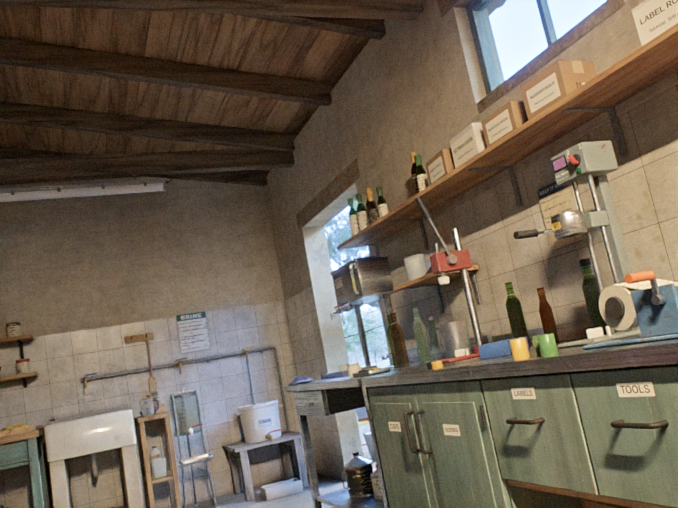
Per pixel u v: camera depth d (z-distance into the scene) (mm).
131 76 4080
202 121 5104
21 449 4490
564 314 2596
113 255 5646
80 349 5377
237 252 6053
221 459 5583
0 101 4620
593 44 2308
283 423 5845
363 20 3674
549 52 2513
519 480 1798
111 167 4862
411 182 3634
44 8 3580
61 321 5375
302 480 5246
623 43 2189
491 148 2500
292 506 4567
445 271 2725
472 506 2032
